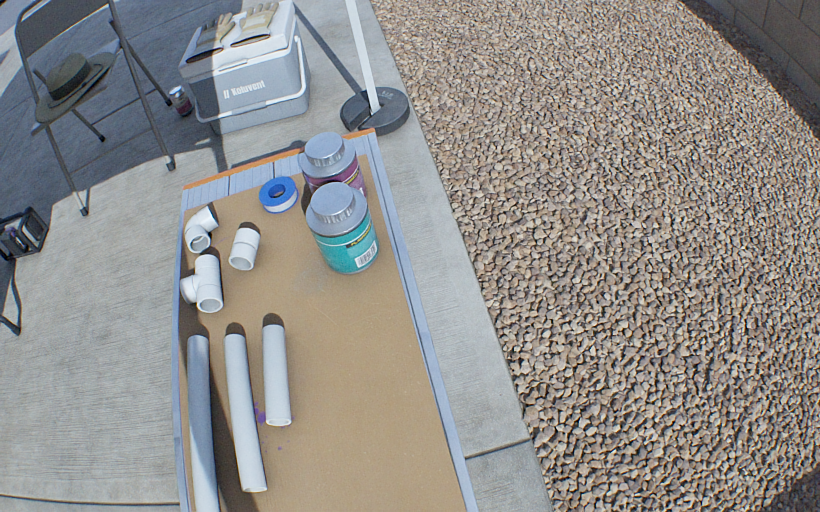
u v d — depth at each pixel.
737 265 1.057
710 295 1.027
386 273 0.584
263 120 1.615
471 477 0.897
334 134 0.593
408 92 1.618
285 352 0.527
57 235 1.505
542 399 0.967
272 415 0.471
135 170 1.621
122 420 1.048
